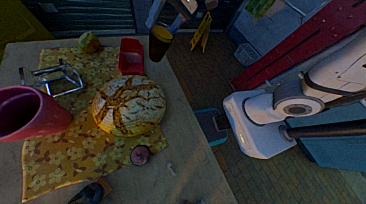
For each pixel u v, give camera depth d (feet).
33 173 0.798
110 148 1.017
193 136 1.290
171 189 0.998
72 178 0.850
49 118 0.740
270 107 1.196
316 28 2.576
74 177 0.856
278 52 3.462
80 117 1.067
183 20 0.959
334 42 2.653
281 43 3.318
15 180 0.755
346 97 0.997
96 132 1.046
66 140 0.953
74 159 0.909
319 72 0.761
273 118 1.192
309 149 4.575
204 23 5.040
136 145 1.087
